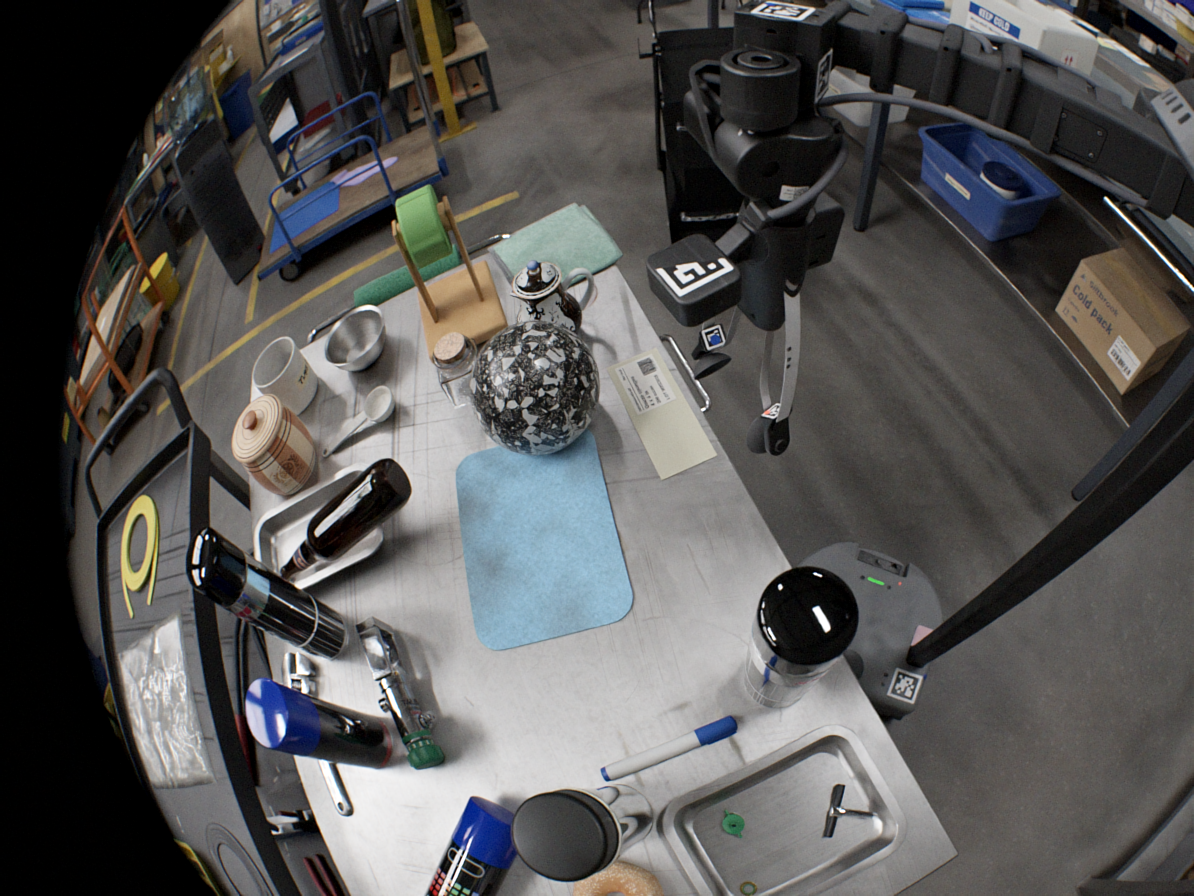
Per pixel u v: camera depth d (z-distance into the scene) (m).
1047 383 1.690
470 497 0.657
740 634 0.590
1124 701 1.211
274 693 0.351
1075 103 0.259
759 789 0.511
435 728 0.529
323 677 0.542
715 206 1.758
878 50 0.292
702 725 0.545
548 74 2.709
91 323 0.973
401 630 0.579
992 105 0.288
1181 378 0.998
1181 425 0.378
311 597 0.521
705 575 0.620
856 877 0.465
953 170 1.527
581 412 0.630
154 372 0.525
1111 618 1.326
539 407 0.594
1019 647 1.306
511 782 0.508
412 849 0.456
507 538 0.634
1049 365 1.725
